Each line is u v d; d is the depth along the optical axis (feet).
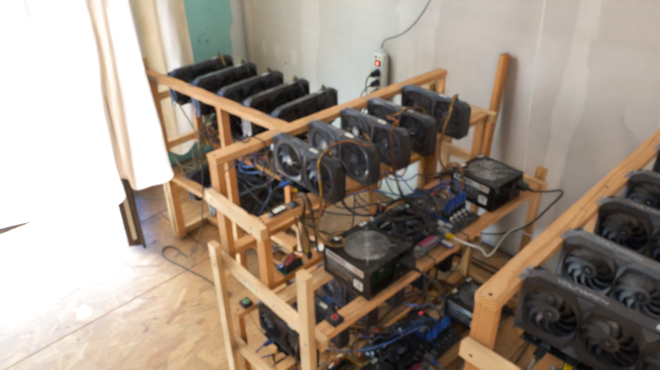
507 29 6.210
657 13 5.075
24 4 5.524
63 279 7.159
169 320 6.486
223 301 4.843
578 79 5.847
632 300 2.892
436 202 5.333
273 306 4.195
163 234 8.007
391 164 4.620
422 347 5.871
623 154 5.811
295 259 4.482
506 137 6.774
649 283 2.785
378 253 4.304
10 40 6.008
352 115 4.826
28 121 6.506
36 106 6.380
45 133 6.423
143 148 6.494
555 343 2.787
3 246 7.804
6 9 5.854
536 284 2.724
